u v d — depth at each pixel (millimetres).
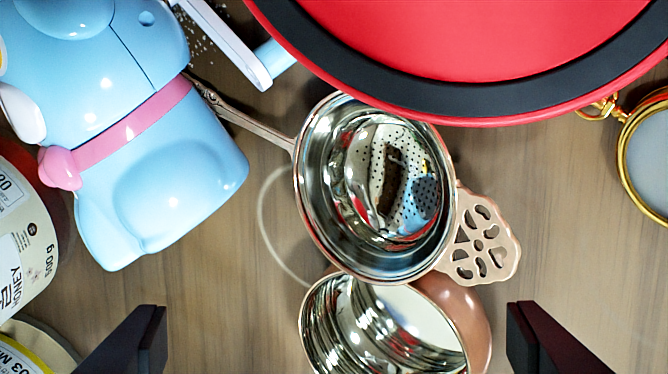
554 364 252
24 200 561
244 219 545
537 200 477
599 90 310
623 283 477
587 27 306
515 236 488
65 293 616
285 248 542
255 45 501
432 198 487
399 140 490
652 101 428
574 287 487
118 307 604
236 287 565
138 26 464
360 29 320
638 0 301
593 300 486
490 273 456
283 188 528
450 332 521
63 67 457
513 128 467
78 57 456
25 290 567
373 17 318
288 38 324
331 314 537
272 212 536
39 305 629
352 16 319
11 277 554
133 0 467
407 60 319
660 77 434
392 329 534
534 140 466
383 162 497
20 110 469
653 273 469
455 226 460
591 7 304
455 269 464
